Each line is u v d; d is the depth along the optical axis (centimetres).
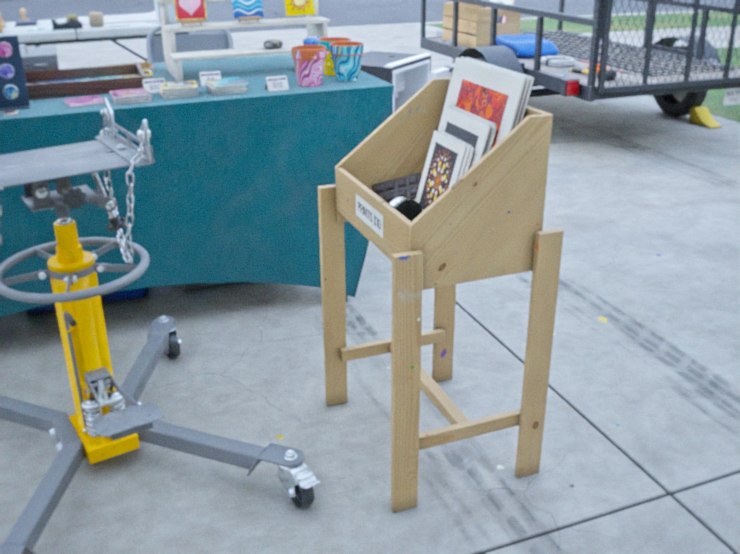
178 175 232.1
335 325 206.4
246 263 253.2
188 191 235.4
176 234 240.1
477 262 160.4
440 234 154.6
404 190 186.7
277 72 268.2
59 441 187.0
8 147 211.4
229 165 236.5
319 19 272.5
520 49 486.8
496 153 152.2
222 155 234.4
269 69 273.9
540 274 165.3
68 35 391.2
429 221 152.5
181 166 231.3
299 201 250.1
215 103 227.3
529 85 157.8
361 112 244.9
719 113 543.8
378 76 383.2
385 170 193.2
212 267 249.6
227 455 182.3
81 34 393.2
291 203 249.4
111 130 182.0
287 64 283.4
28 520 159.6
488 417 179.6
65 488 174.2
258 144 237.0
